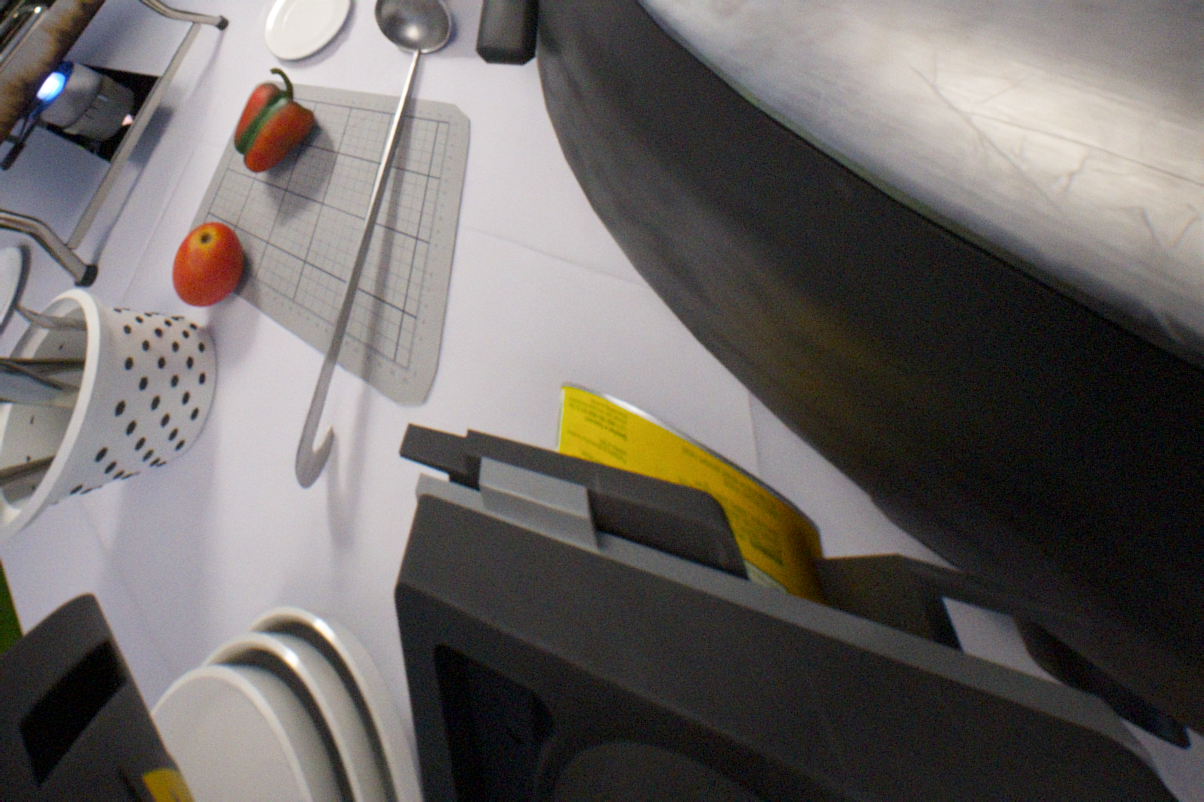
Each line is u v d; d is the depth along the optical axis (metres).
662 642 0.064
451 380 0.255
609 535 0.080
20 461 0.270
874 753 0.052
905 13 0.063
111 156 0.515
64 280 0.507
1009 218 0.051
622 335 0.227
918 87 0.059
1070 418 0.052
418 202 0.328
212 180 0.467
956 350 0.060
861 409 0.082
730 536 0.074
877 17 0.065
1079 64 0.051
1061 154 0.050
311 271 0.342
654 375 0.213
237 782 0.171
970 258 0.055
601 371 0.224
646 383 0.213
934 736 0.052
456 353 0.262
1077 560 0.063
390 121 0.386
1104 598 0.063
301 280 0.342
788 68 0.070
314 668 0.173
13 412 0.285
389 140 0.355
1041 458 0.057
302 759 0.145
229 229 0.371
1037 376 0.053
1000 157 0.053
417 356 0.270
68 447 0.229
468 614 0.072
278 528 0.258
